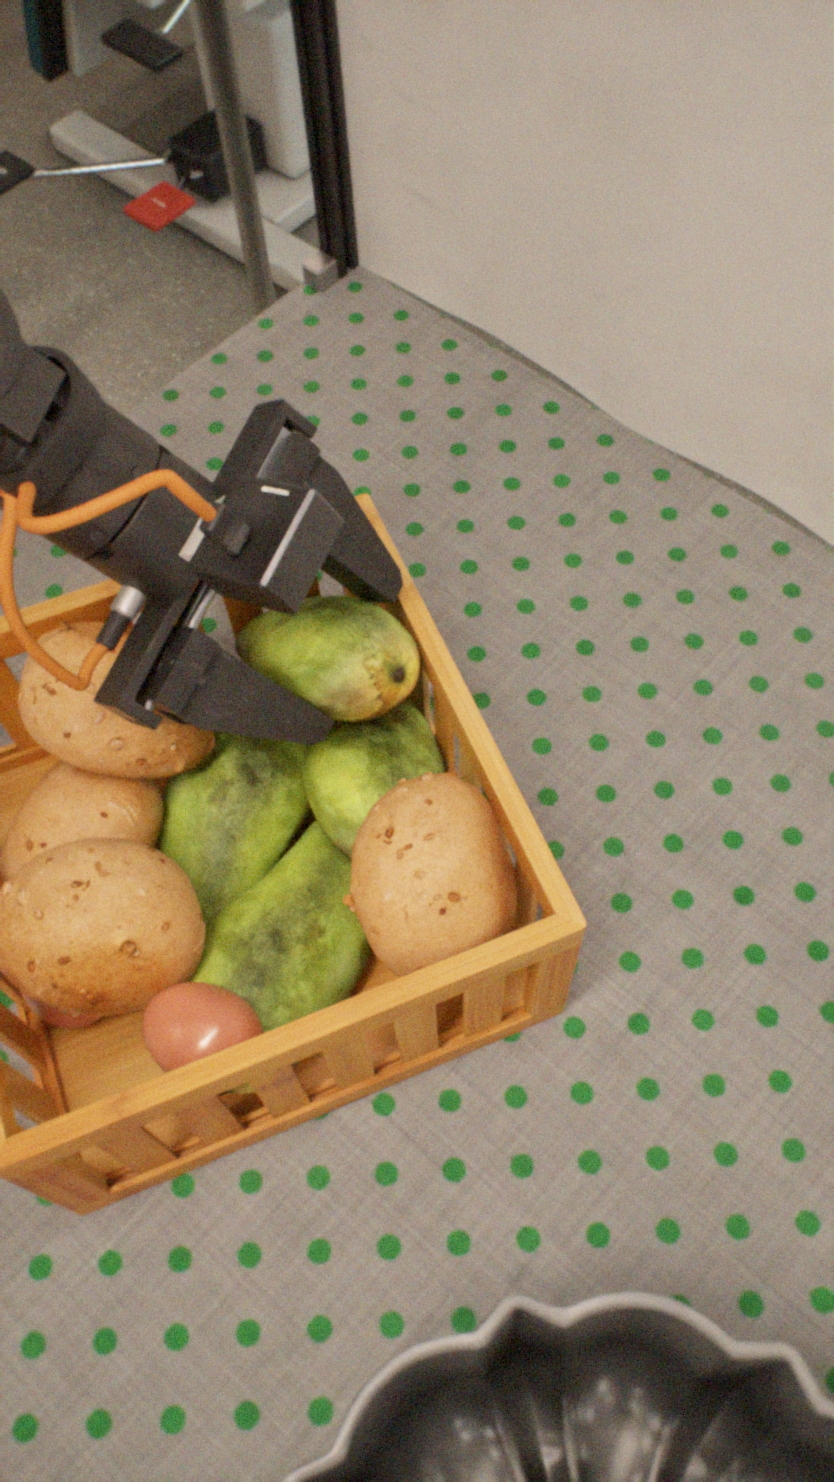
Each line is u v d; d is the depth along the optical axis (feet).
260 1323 1.729
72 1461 1.652
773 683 2.226
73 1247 1.787
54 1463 1.652
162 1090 1.490
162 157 6.665
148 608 1.641
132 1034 1.908
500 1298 1.735
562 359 2.573
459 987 1.577
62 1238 1.793
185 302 6.737
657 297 2.236
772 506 5.891
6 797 2.124
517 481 2.483
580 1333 1.493
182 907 1.649
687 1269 1.745
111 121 7.570
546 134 2.175
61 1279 1.766
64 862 1.621
